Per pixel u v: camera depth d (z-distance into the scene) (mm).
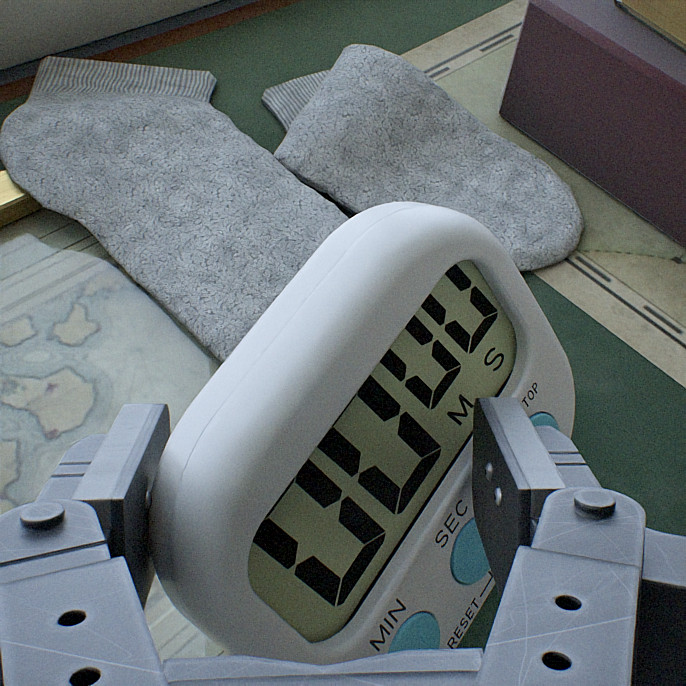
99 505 125
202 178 454
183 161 460
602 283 477
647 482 401
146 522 142
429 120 513
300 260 425
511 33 624
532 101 534
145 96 491
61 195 438
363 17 617
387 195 490
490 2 648
